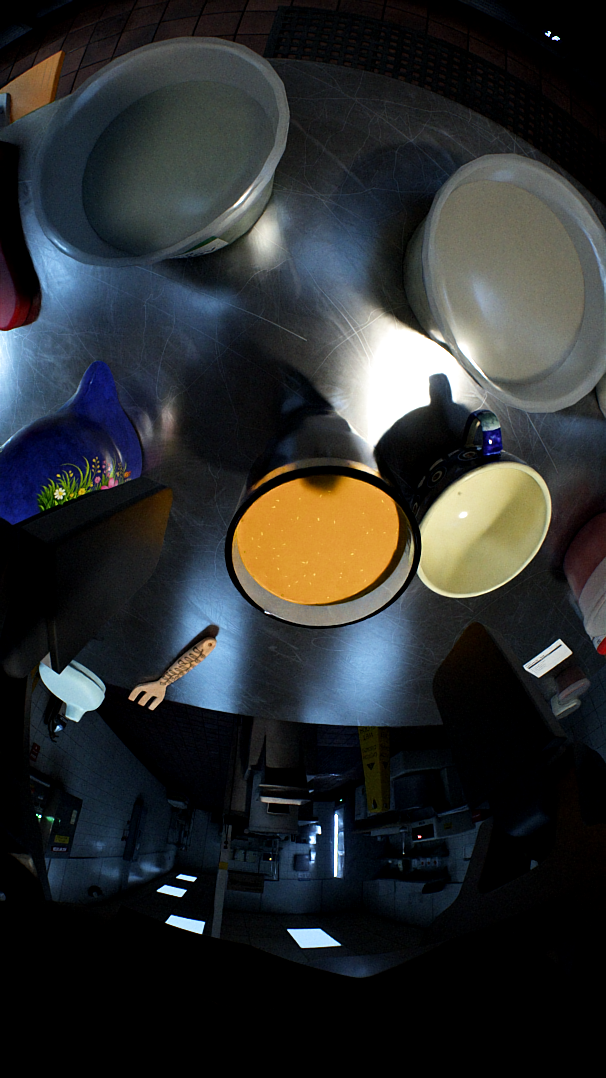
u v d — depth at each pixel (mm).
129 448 213
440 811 2347
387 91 62
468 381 180
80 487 159
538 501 172
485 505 223
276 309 166
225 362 188
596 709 1524
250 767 1878
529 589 295
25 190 90
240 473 238
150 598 336
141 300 161
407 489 236
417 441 211
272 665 401
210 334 177
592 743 1436
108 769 3139
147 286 155
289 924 2969
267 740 2047
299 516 127
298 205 124
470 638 66
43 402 202
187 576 310
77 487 157
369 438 214
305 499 122
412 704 469
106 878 2521
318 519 127
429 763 2938
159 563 302
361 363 183
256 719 2157
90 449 169
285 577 148
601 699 1506
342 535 131
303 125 87
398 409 199
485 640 61
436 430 205
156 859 5085
